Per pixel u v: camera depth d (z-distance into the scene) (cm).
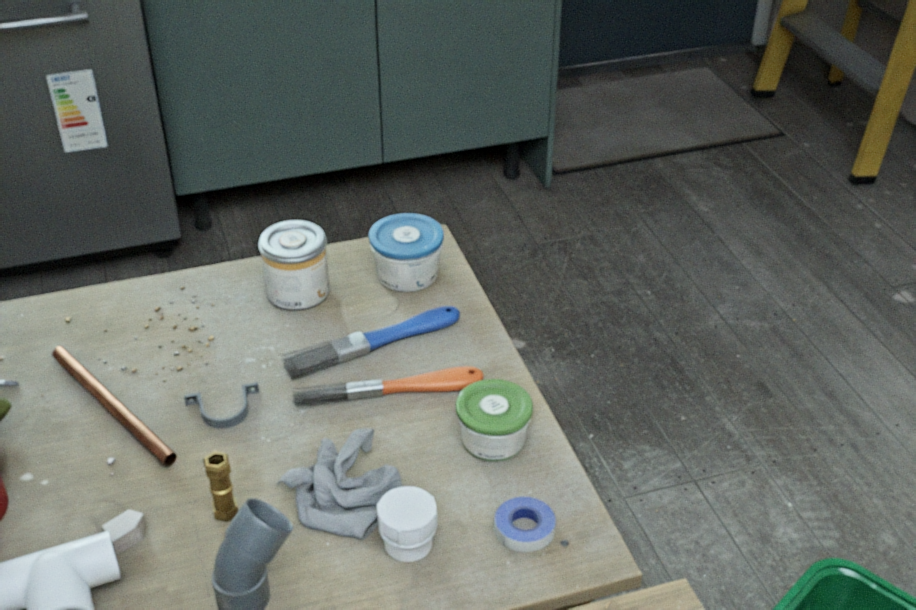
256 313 127.1
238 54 238.7
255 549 90.7
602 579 97.4
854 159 296.9
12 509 103.7
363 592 96.3
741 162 295.6
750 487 203.7
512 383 110.1
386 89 254.3
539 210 277.2
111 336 123.8
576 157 295.4
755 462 208.8
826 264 259.0
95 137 227.3
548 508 102.2
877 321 242.2
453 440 111.0
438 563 98.8
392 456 109.2
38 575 91.7
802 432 215.1
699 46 346.5
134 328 125.0
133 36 217.7
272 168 257.3
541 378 227.4
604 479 205.3
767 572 188.4
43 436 111.4
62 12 210.9
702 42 345.9
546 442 110.7
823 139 305.4
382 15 243.5
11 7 207.5
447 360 120.6
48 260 251.6
